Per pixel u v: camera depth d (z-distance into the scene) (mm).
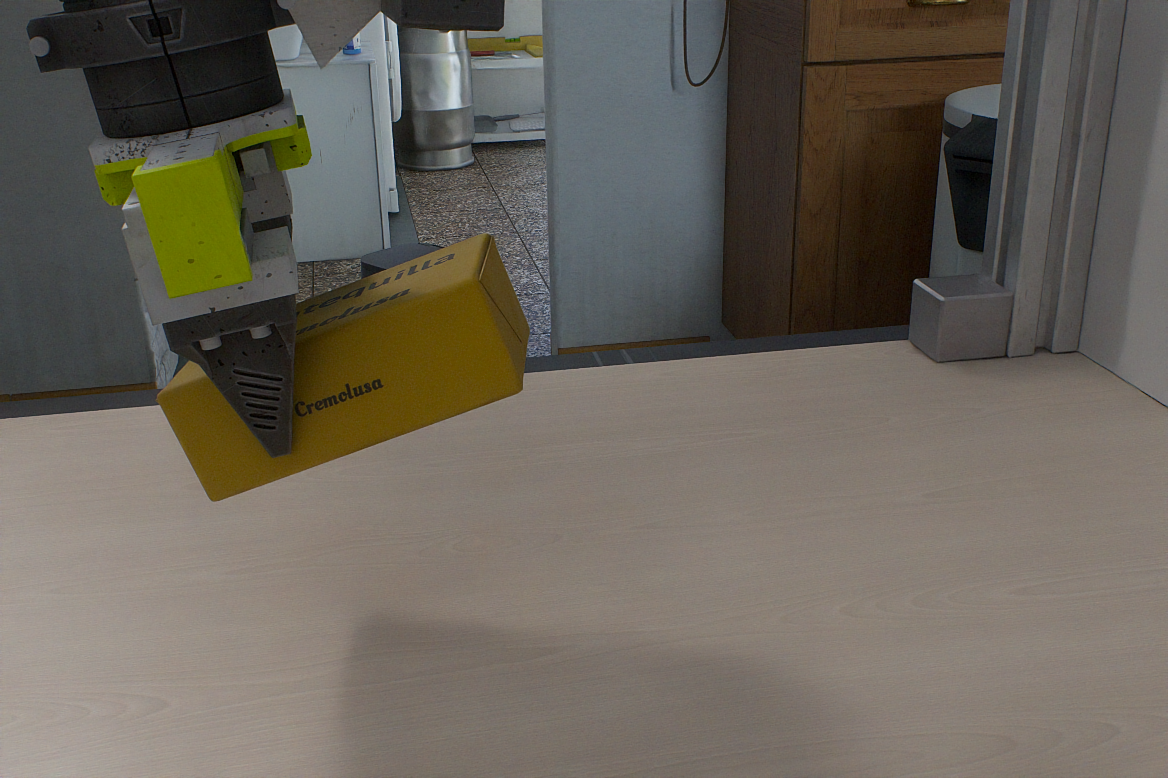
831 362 670
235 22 369
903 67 2201
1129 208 623
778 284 2400
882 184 2276
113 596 466
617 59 2543
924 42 2192
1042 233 647
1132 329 629
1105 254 646
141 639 440
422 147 4675
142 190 315
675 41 2552
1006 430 587
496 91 5273
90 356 2561
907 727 388
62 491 546
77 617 453
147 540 505
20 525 518
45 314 2514
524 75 5271
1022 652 423
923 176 2285
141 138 373
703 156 2652
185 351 355
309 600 461
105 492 544
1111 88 624
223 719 397
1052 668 415
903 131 2246
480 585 468
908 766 371
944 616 444
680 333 2793
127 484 551
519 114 5327
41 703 407
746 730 388
